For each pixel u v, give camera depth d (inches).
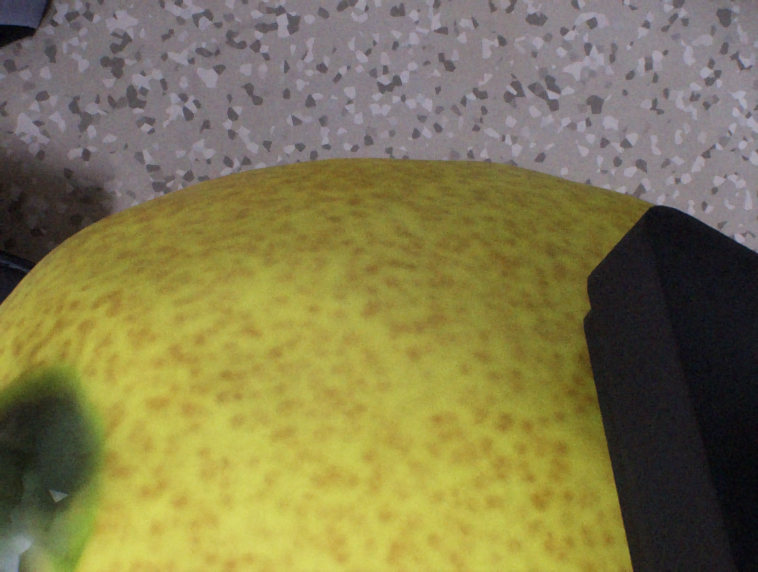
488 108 16.66
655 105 17.07
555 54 16.82
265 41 16.15
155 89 15.91
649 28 17.04
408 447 3.90
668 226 4.01
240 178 4.74
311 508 3.83
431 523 3.84
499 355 4.08
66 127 15.72
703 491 3.34
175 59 15.95
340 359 4.01
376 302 4.12
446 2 16.56
